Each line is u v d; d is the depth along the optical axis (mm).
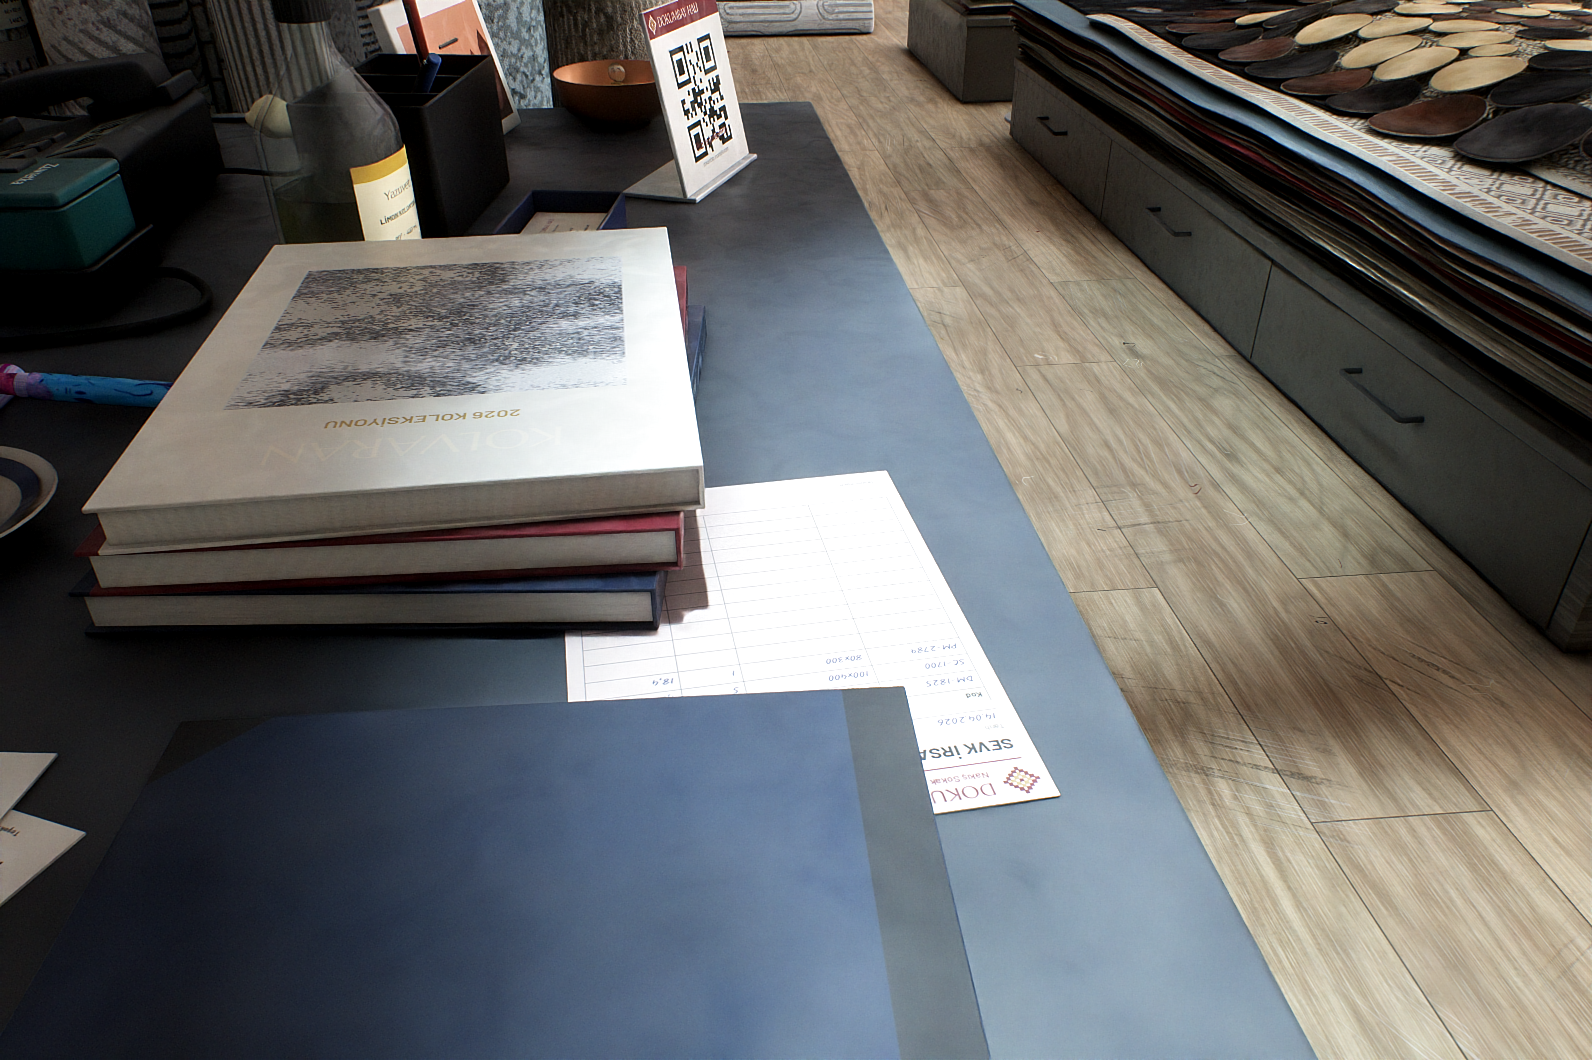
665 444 440
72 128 877
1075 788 367
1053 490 2018
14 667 422
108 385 583
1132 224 3020
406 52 919
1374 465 2024
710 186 921
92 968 271
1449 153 1996
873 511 508
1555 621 1630
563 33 1209
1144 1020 299
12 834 354
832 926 278
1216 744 1479
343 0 1656
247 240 823
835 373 632
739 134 987
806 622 440
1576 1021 1153
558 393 478
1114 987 307
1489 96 2077
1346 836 1350
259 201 901
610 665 419
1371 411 2024
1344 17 2646
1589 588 1567
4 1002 307
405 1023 258
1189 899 331
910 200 3465
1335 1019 1152
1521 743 1481
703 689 407
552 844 300
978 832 352
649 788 317
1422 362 1871
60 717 399
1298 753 1465
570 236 649
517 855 297
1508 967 1203
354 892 288
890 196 3500
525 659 424
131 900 287
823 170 973
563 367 500
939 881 289
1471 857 1324
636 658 422
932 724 391
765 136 1071
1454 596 1748
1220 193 2573
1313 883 1292
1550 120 1929
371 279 593
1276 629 1681
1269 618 1703
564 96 1071
